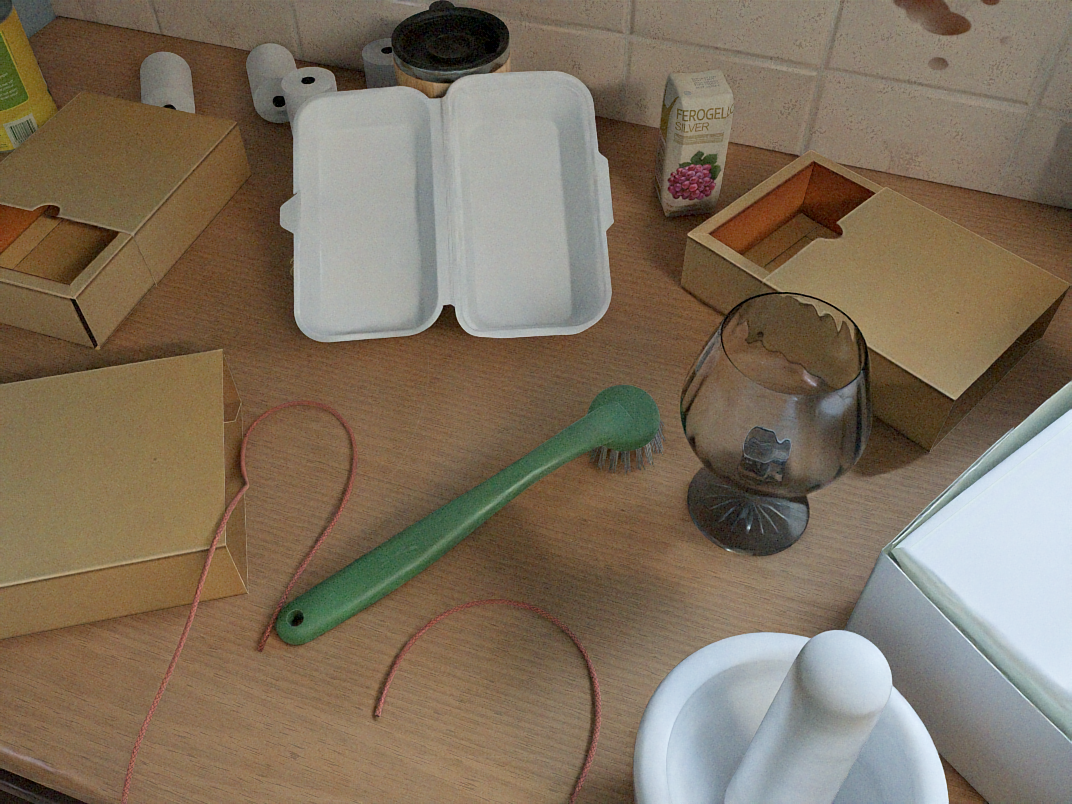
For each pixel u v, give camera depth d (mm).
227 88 853
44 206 738
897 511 562
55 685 494
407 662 502
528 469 536
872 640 471
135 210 663
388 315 655
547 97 684
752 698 437
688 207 726
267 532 554
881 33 689
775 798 365
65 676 498
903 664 457
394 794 459
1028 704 385
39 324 643
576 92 672
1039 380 627
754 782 374
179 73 802
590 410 567
